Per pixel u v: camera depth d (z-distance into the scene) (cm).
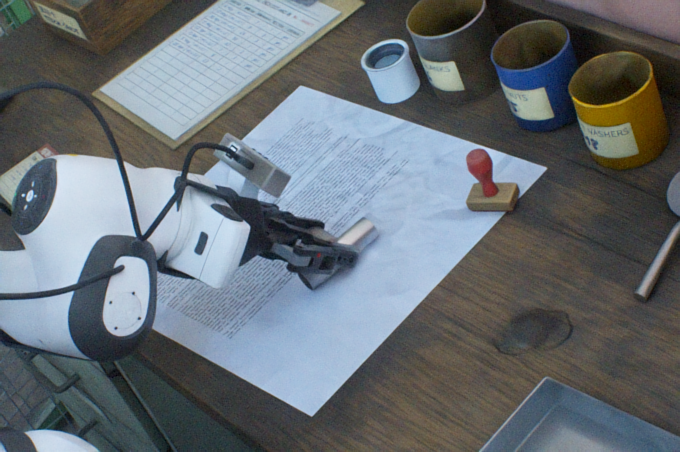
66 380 218.7
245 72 188.1
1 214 185.8
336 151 171.5
